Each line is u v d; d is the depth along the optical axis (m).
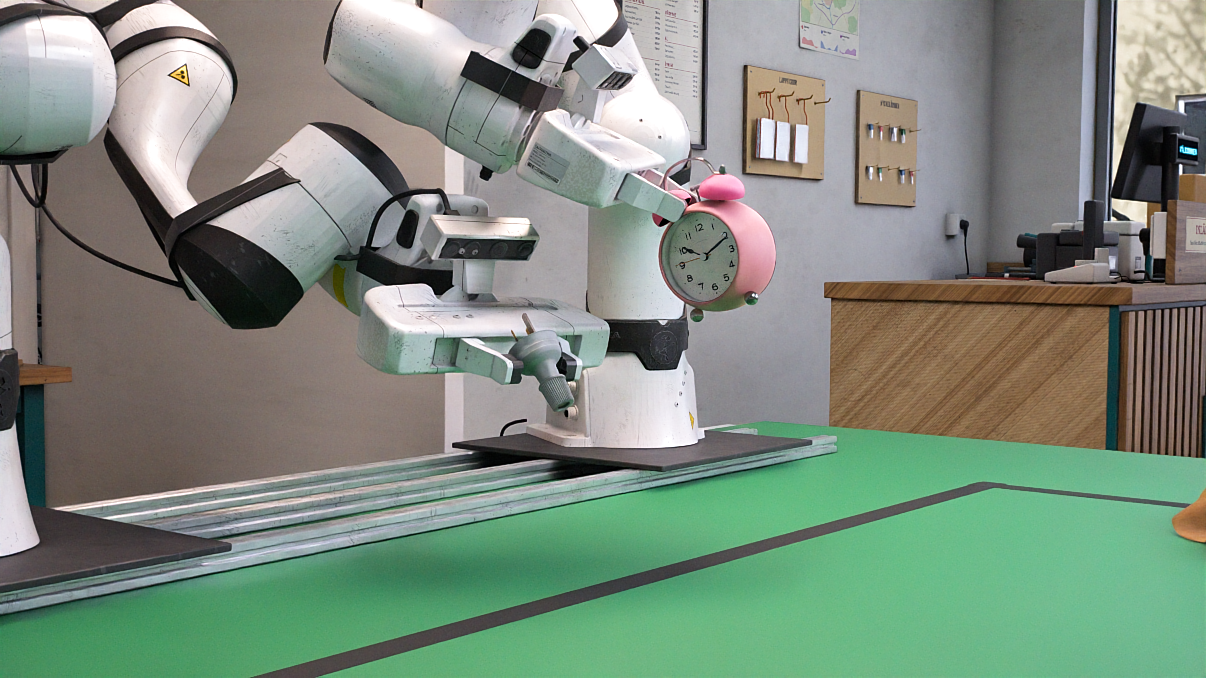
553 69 1.185
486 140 1.155
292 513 1.314
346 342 2.339
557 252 4.059
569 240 4.098
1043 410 2.947
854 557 1.185
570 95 1.688
